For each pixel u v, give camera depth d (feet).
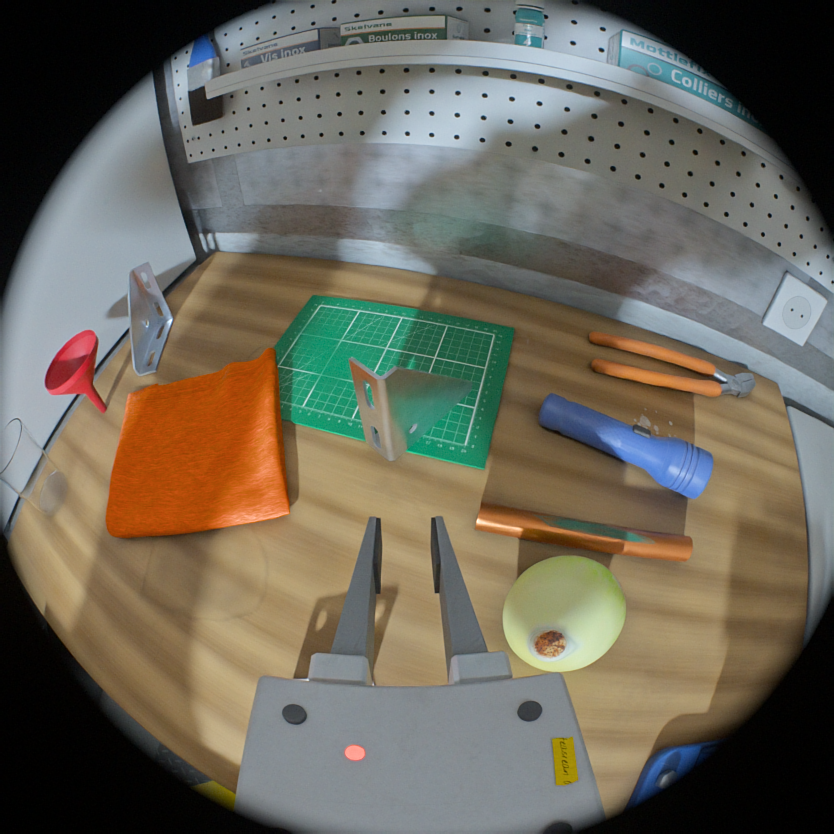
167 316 1.474
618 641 0.783
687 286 1.231
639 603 0.837
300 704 0.248
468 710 0.253
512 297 1.532
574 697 0.707
